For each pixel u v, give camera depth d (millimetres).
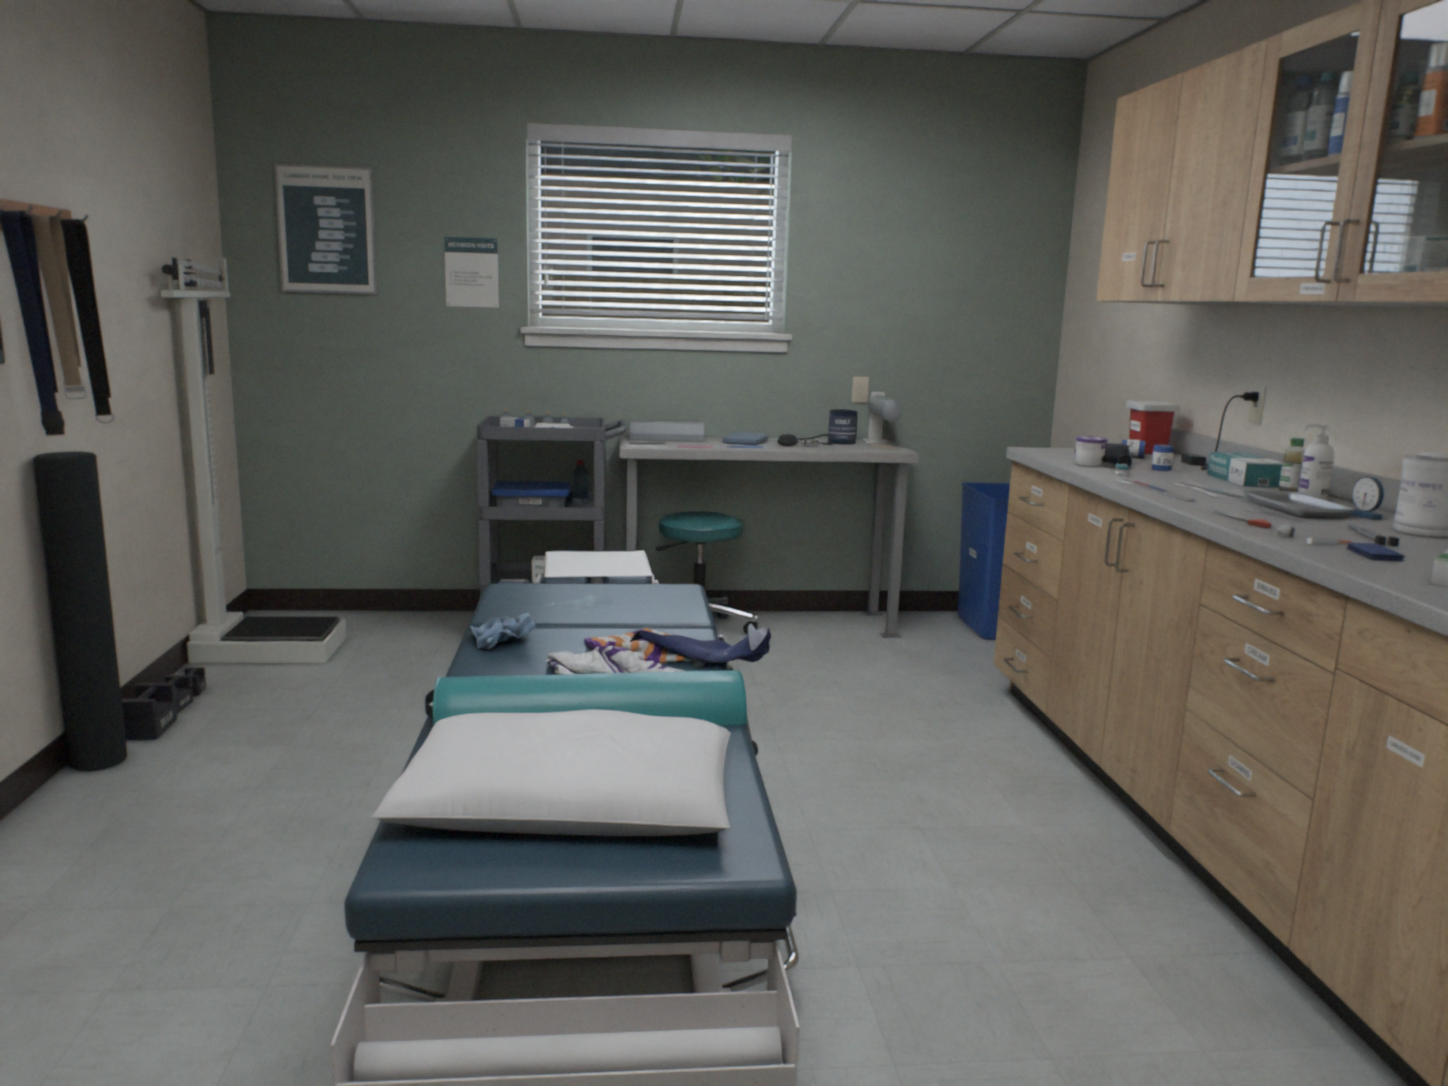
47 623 3034
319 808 2921
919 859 2748
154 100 3711
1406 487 2432
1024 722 3689
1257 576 2345
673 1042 1364
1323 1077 1997
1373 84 2345
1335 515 2603
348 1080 1318
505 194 4420
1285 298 2651
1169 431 3693
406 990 1965
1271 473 3054
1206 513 2619
